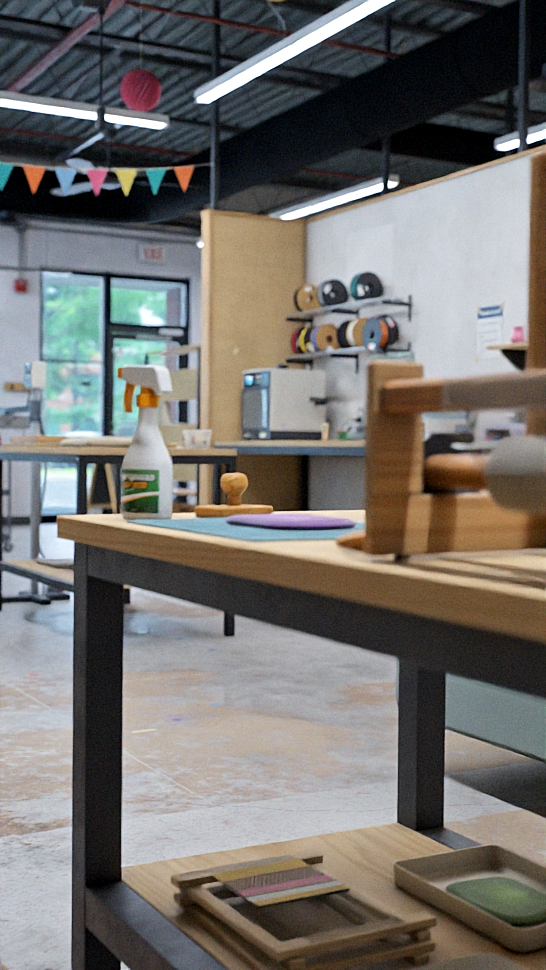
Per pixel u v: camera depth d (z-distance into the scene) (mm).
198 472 10664
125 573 1705
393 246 7583
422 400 1110
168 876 1898
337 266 8156
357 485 7953
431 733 2148
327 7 8695
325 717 3957
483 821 2866
